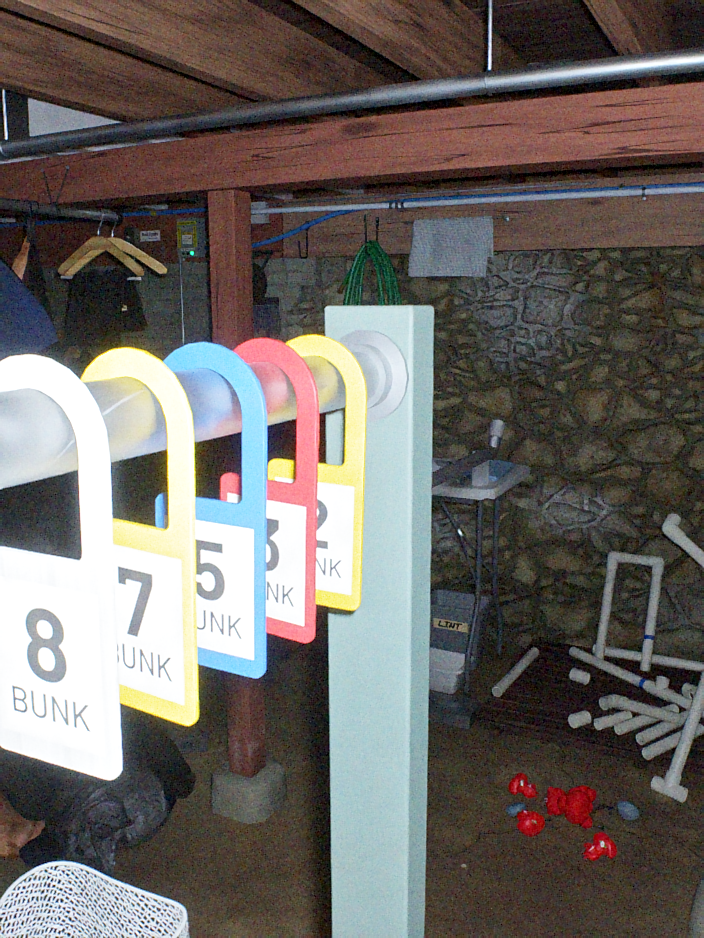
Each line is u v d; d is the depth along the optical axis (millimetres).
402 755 583
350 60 2196
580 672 3392
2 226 5111
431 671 3514
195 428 364
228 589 406
